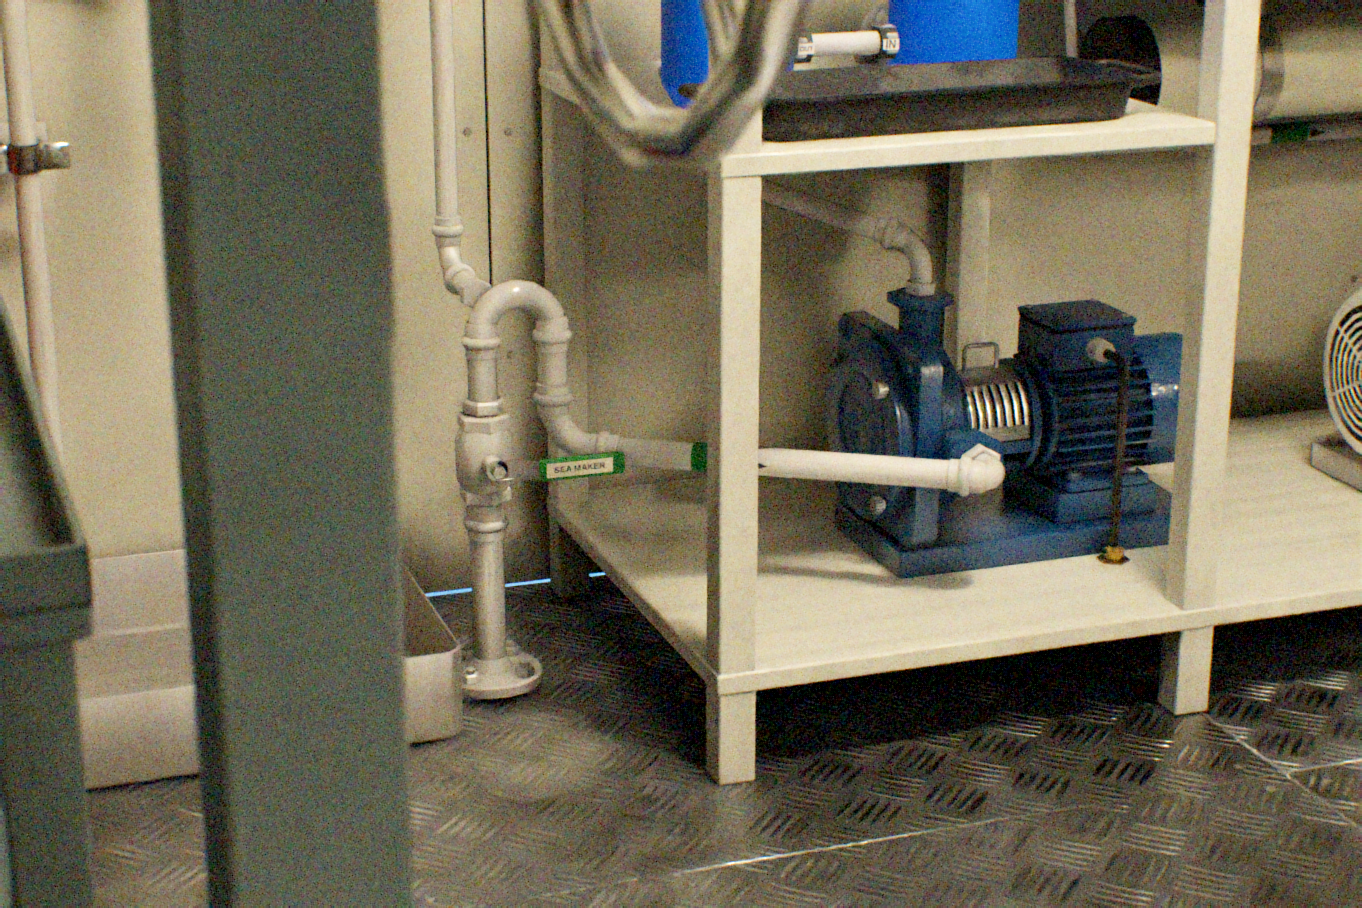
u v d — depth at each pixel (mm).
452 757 2248
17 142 2266
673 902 1974
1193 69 2457
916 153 2056
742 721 2171
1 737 1192
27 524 1289
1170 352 2464
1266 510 2581
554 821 2118
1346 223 2910
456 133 2512
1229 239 2188
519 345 2605
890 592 2348
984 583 2370
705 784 2190
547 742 2280
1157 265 2840
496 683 2371
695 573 2401
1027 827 2103
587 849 2066
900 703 2365
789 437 2747
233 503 968
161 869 2034
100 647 2504
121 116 2393
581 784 2191
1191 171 2817
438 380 2587
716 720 2169
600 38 1093
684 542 2490
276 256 944
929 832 2099
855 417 2417
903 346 2333
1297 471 2711
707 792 2173
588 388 2647
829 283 2705
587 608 2618
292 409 965
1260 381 2938
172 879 2016
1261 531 2516
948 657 2221
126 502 2513
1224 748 2260
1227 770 2213
